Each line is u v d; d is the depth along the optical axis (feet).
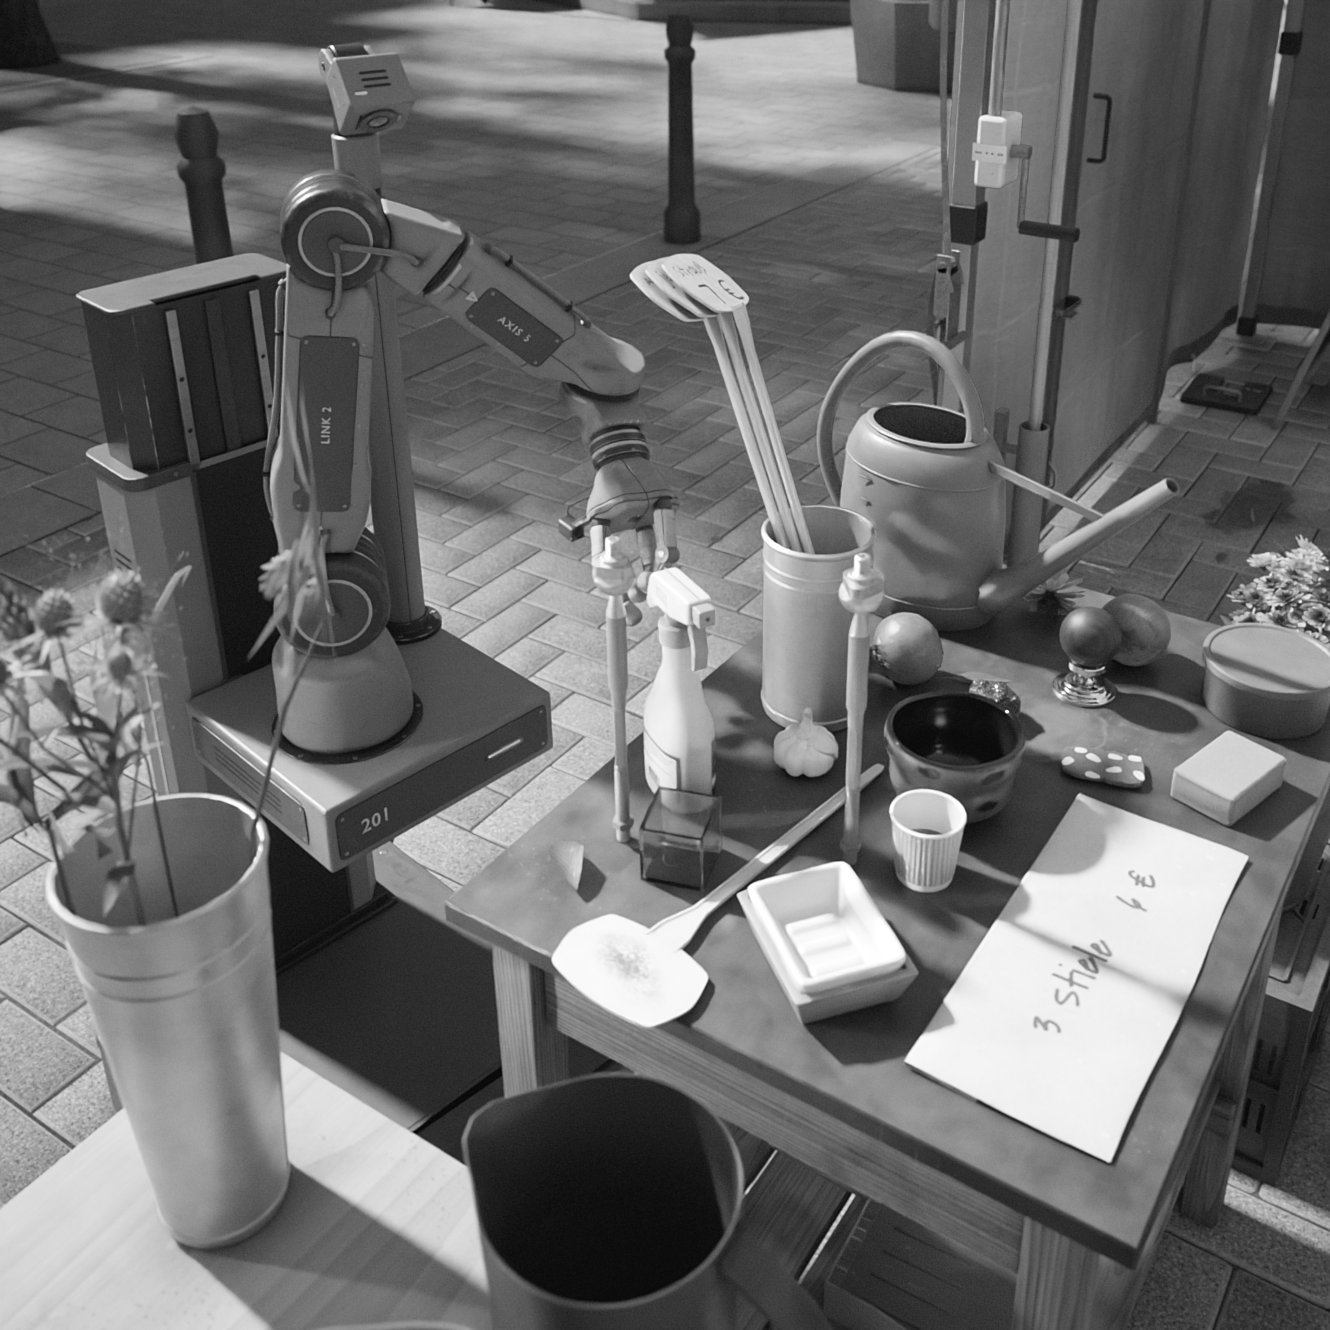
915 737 4.325
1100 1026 3.463
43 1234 3.205
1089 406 11.639
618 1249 2.868
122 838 2.661
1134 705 4.728
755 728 4.623
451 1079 5.522
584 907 3.873
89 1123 6.352
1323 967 5.839
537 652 9.884
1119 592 10.591
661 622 4.097
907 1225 4.990
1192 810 4.231
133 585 2.548
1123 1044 3.413
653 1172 2.778
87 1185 3.319
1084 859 4.006
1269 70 14.599
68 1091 6.510
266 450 4.814
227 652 5.440
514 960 3.993
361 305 4.533
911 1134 3.202
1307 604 6.861
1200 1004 3.545
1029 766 4.430
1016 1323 3.372
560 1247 2.814
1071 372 11.043
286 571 2.745
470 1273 3.113
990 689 4.616
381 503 5.517
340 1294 3.071
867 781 4.333
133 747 8.908
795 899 3.741
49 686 2.585
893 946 3.520
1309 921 6.115
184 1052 2.883
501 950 4.011
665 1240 2.834
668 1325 2.337
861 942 3.629
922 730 4.333
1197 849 4.049
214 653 5.400
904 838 3.861
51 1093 6.511
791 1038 3.455
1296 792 4.305
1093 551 11.177
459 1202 3.272
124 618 2.542
